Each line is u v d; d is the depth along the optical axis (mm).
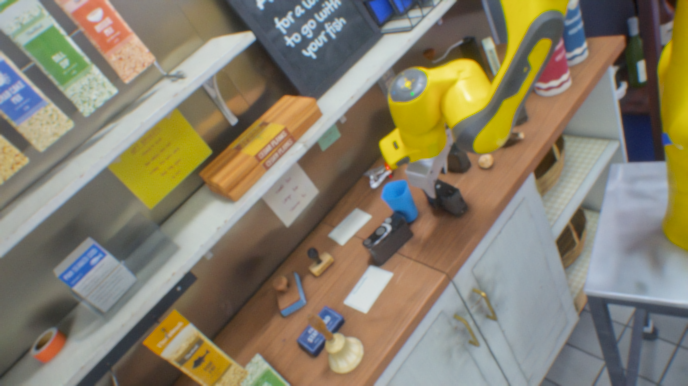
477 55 1399
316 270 1193
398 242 1123
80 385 836
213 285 1204
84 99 833
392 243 1114
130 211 1037
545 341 1446
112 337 848
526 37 646
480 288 1154
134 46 873
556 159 1610
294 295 1153
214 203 1024
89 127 951
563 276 1434
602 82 1426
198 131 1095
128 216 1037
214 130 1119
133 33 872
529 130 1206
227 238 1201
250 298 1283
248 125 1171
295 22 1110
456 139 775
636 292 882
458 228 1085
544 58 673
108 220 1012
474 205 1112
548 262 1352
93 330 893
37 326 968
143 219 1059
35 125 801
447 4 1201
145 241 1061
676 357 1470
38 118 802
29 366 916
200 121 1093
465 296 1120
